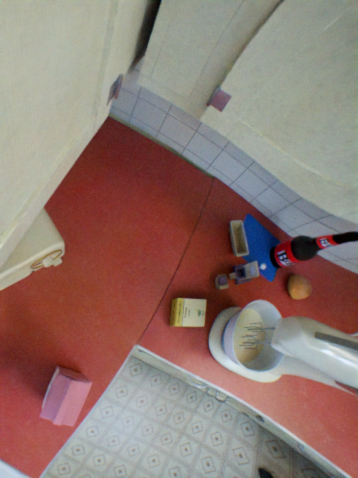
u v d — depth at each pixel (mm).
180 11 331
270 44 289
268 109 359
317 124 334
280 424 725
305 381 762
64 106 291
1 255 355
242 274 819
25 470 685
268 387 755
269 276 869
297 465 1428
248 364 696
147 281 873
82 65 265
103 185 967
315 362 493
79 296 859
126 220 931
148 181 975
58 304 852
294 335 503
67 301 854
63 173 410
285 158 397
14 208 332
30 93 212
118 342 818
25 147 264
